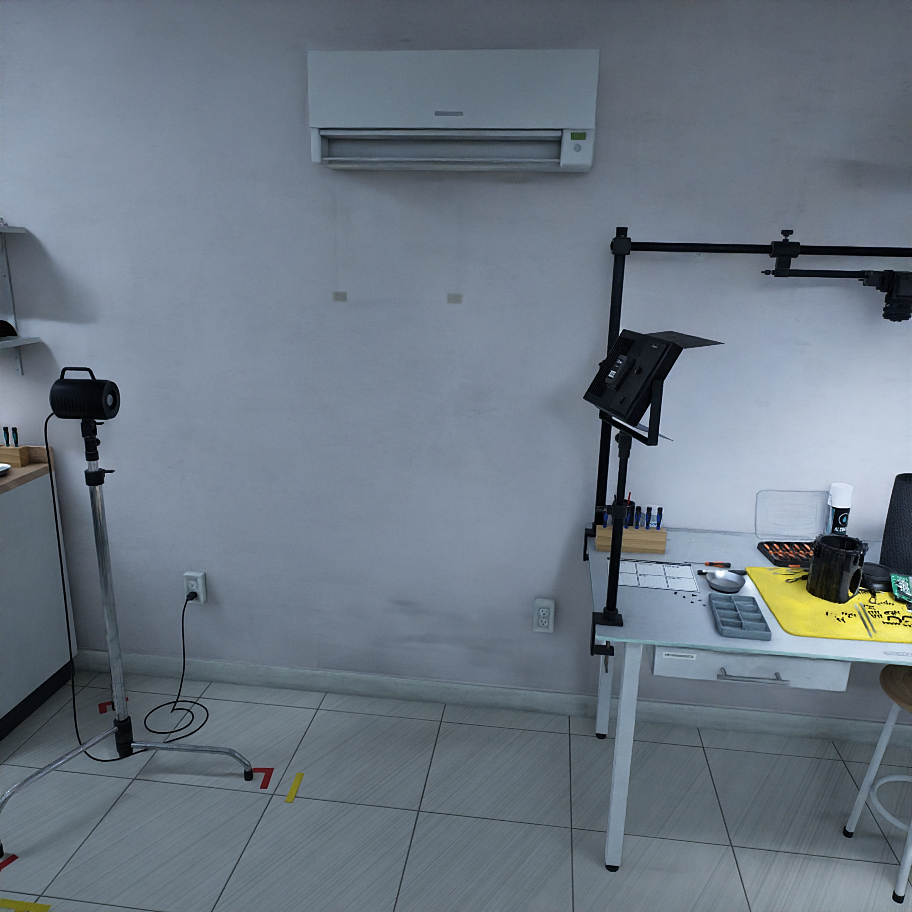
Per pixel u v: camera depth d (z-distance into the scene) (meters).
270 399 2.600
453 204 2.349
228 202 2.438
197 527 2.769
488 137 2.142
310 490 2.672
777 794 2.392
